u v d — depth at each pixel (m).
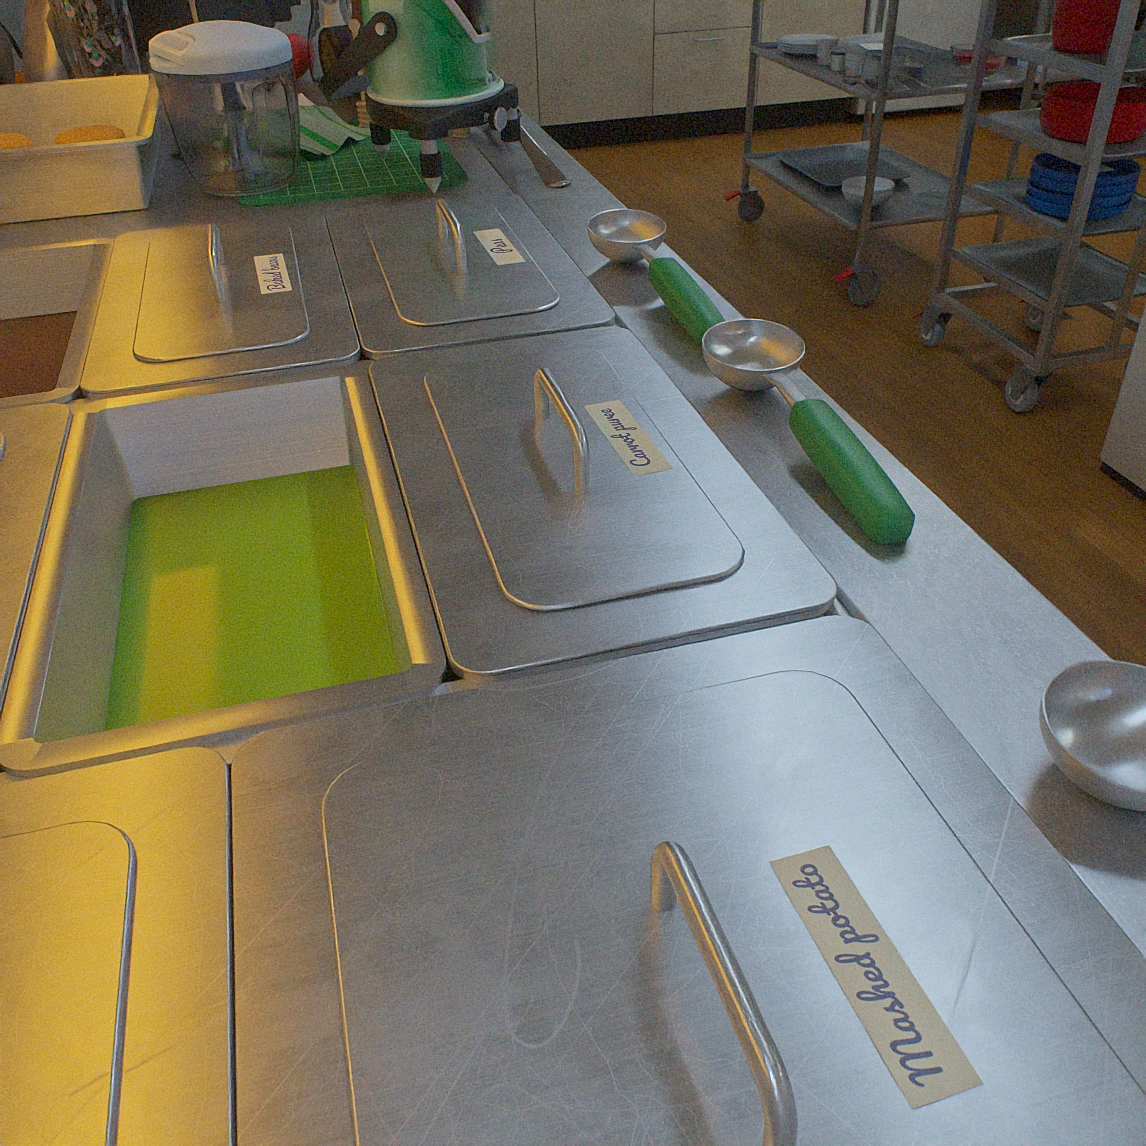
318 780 0.383
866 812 0.360
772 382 0.604
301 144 1.101
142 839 0.363
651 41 4.366
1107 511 2.158
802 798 0.365
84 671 0.491
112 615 0.561
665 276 0.738
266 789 0.380
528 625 0.454
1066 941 0.321
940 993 0.304
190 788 0.382
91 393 0.658
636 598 0.467
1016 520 2.140
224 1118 0.284
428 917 0.330
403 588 0.482
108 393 0.657
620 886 0.338
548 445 0.575
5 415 0.630
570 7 4.210
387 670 0.532
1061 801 0.374
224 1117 0.284
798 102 4.759
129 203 0.974
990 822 0.359
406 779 0.378
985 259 2.644
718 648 0.437
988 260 2.638
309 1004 0.311
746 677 0.422
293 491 0.677
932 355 2.789
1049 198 2.379
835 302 3.104
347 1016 0.303
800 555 0.490
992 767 0.388
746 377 0.616
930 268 3.310
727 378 0.624
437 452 0.580
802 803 0.364
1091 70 2.114
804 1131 0.274
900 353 2.805
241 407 0.663
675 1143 0.272
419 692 0.426
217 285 0.753
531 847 0.351
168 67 0.923
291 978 0.318
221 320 0.733
